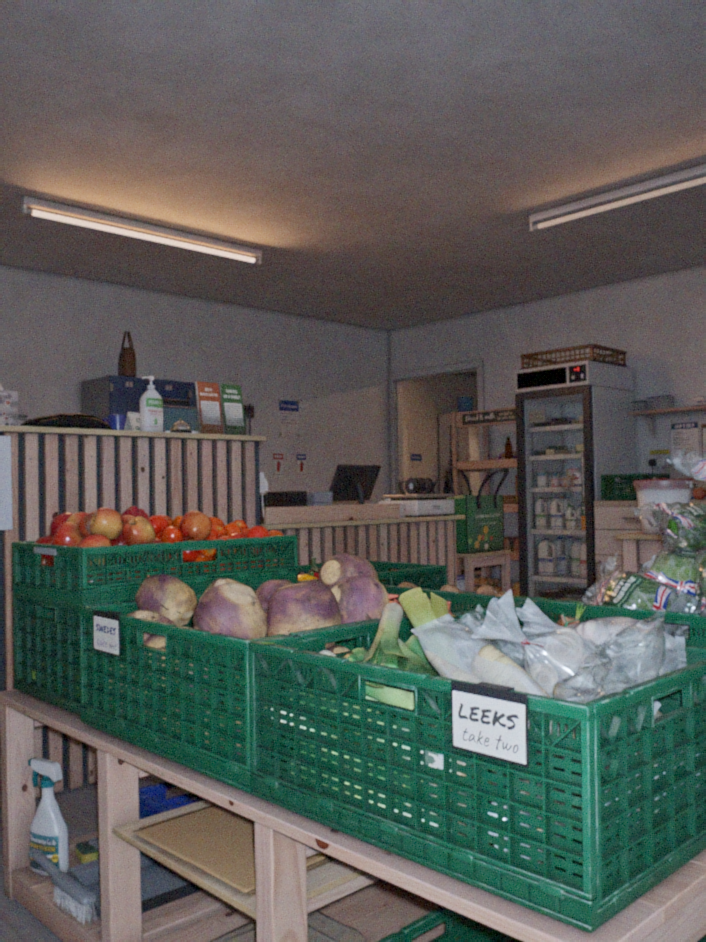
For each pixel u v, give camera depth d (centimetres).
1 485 260.3
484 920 94.0
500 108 328.8
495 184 411.8
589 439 555.6
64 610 186.7
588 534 555.8
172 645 149.4
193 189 411.1
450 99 320.6
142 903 180.7
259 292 625.4
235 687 135.1
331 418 729.9
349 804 114.3
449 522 411.0
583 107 328.5
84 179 394.3
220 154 369.2
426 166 387.5
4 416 271.7
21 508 267.5
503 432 686.8
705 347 563.9
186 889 187.5
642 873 94.6
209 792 134.7
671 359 581.6
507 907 94.2
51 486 272.0
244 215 451.6
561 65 295.1
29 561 201.0
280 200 429.5
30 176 388.5
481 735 96.8
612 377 578.8
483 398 700.8
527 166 389.0
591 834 87.1
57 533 191.4
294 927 125.9
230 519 322.9
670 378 582.1
